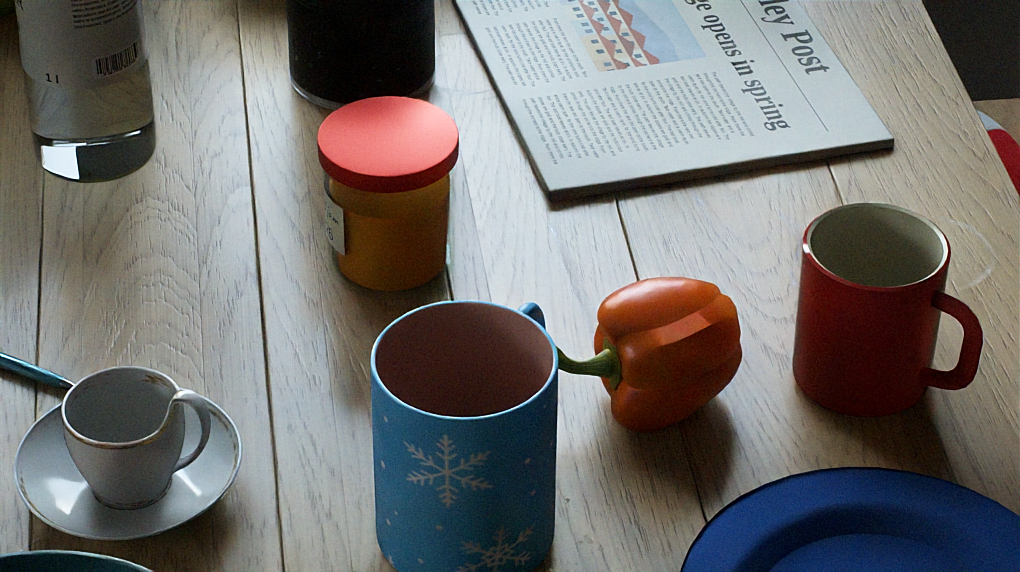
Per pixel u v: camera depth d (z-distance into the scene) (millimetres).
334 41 1590
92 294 1467
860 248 1400
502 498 1235
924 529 1294
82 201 1542
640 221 1528
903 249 1392
